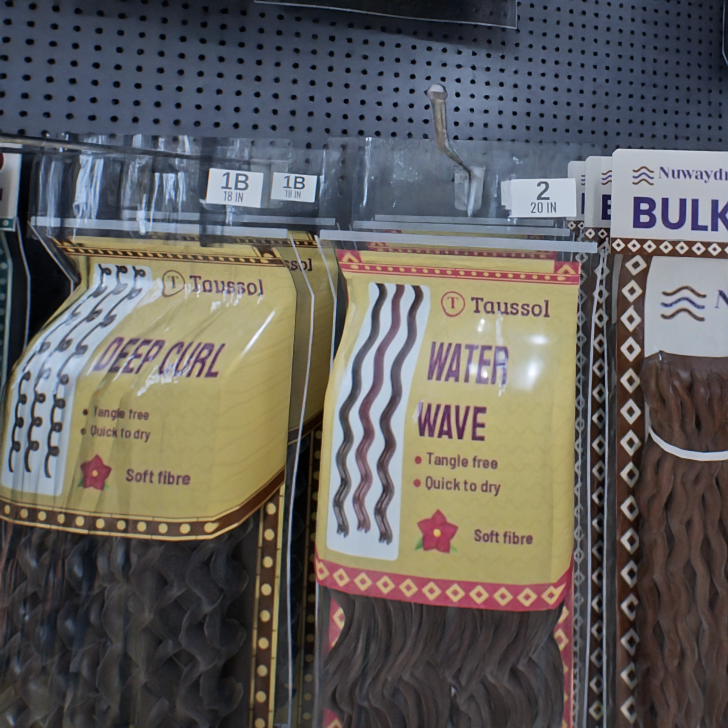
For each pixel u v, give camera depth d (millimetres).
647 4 330
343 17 273
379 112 276
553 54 309
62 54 234
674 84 334
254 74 258
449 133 287
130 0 243
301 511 217
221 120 253
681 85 336
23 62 230
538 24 307
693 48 340
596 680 216
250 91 257
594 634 217
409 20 283
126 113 241
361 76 274
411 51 283
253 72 258
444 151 99
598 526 221
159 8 247
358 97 273
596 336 230
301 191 214
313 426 211
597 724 215
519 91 301
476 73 294
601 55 319
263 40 260
